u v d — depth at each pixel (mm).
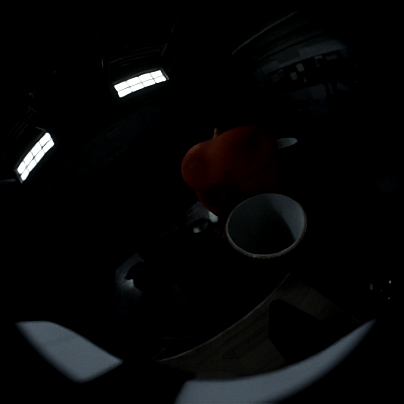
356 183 127
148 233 2241
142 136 2525
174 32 1220
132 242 2263
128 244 2278
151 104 2556
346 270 69
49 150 1499
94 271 2002
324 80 911
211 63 2914
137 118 2502
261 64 2179
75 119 1690
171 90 2634
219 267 212
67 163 1868
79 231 1989
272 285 134
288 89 2228
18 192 1061
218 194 234
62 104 1337
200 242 294
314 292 52
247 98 3671
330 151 1230
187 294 191
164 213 2612
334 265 89
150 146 2858
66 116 1523
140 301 210
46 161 1510
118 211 2792
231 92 3639
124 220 2878
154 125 2764
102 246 2367
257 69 2428
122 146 2367
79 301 1268
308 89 1730
